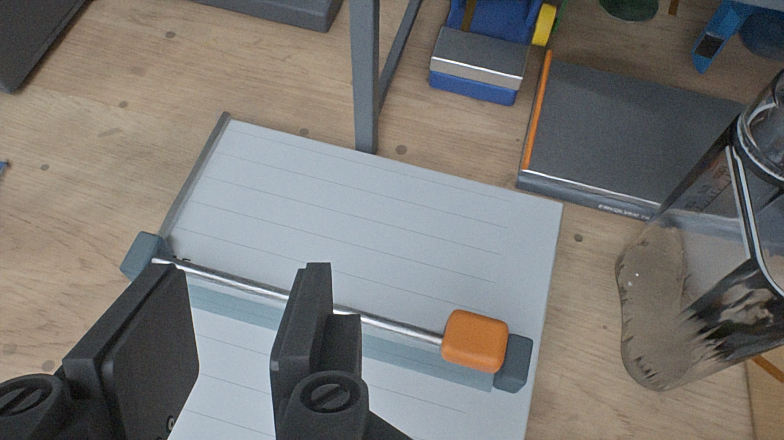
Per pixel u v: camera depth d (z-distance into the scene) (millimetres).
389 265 529
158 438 114
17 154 594
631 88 632
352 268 526
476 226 552
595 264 564
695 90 675
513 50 624
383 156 612
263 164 575
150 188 582
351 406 86
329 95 648
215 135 580
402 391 477
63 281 532
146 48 669
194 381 136
